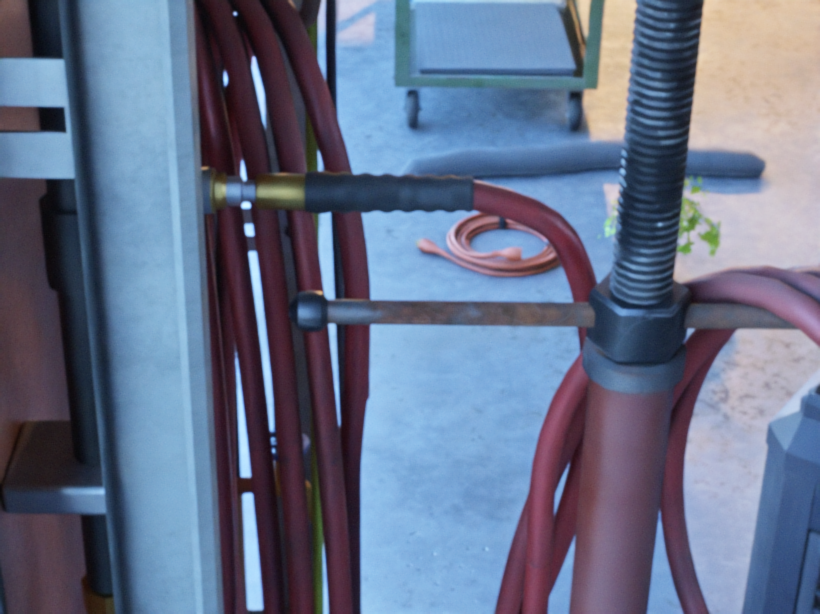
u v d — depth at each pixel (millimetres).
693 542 2842
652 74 805
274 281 1022
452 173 3980
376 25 4861
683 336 893
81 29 757
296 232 1016
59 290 897
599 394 901
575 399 988
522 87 4154
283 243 2009
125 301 830
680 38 799
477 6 4513
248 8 1013
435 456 3040
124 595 925
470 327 3428
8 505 945
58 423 995
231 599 1161
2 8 934
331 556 1105
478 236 3766
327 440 1066
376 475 2987
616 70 4609
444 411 3165
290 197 943
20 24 980
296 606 1119
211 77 1006
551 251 3675
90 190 798
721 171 4032
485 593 2718
